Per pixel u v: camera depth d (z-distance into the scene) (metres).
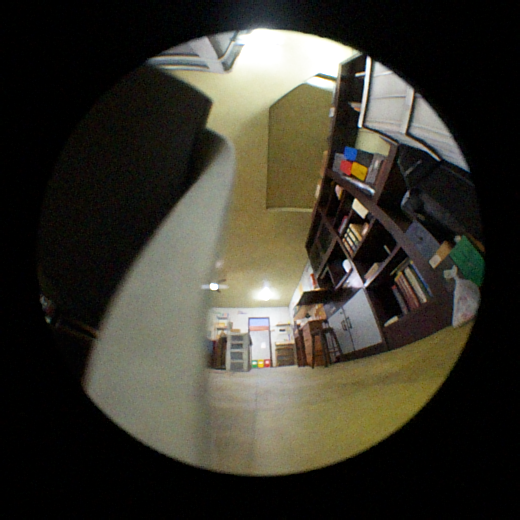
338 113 1.155
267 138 1.774
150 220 0.172
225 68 0.337
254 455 0.055
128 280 0.077
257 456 0.053
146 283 0.071
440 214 0.429
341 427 0.083
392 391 0.121
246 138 1.764
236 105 1.379
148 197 0.146
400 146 0.581
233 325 5.517
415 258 0.617
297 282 4.689
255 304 5.869
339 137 1.396
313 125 1.680
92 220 0.064
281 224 2.983
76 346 0.218
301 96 1.340
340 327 1.504
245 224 2.955
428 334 0.432
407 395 0.082
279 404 0.235
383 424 0.053
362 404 0.128
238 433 0.101
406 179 0.572
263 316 5.832
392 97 0.246
